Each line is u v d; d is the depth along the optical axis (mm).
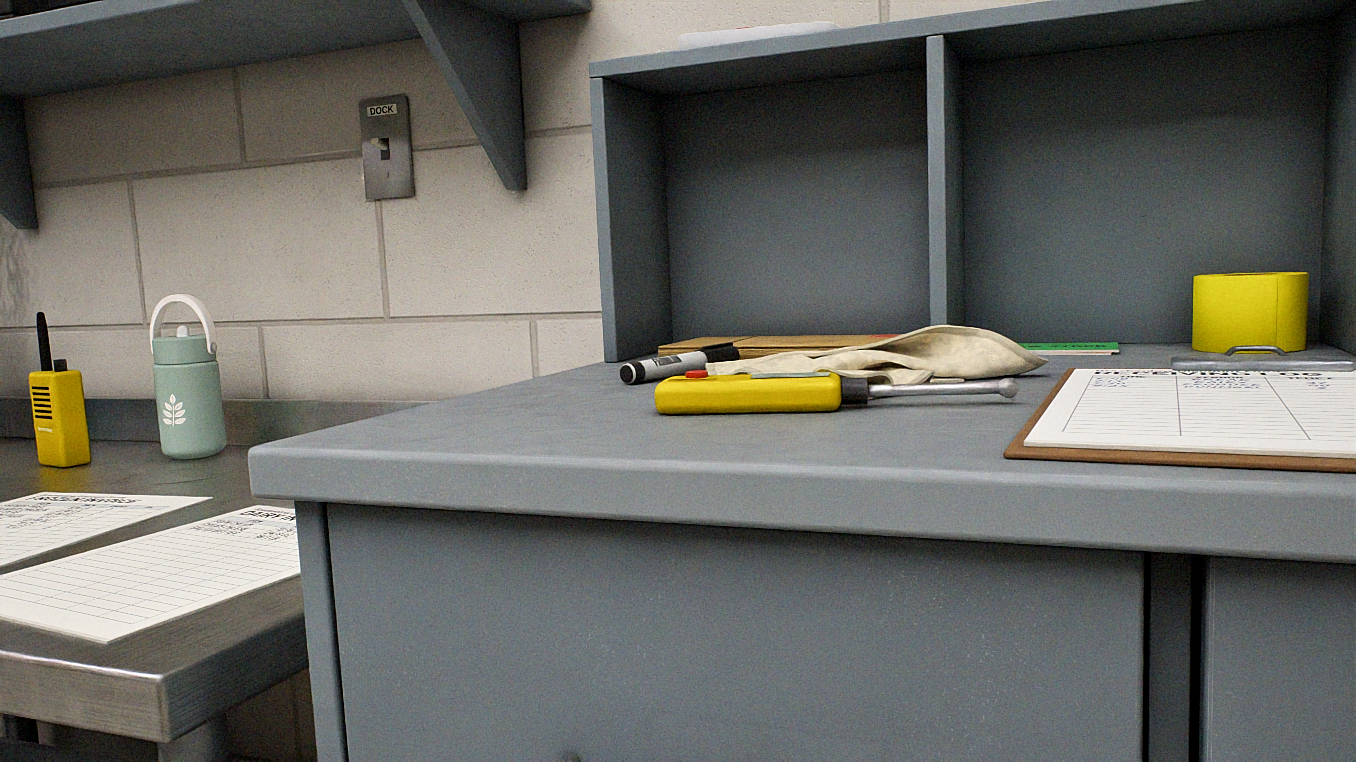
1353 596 379
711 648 482
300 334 1280
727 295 1035
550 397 705
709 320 1046
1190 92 856
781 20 1000
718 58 864
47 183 1416
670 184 1043
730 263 1030
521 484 487
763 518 442
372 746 571
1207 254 867
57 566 762
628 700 503
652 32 1053
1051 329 922
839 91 966
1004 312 935
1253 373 617
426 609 544
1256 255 853
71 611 653
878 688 453
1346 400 501
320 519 565
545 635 517
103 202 1380
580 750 518
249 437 1300
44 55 1156
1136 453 411
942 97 799
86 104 1368
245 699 598
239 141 1277
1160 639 425
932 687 444
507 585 522
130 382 1404
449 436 555
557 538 507
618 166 939
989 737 437
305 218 1254
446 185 1171
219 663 579
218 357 1337
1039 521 399
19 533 872
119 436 1389
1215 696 401
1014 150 914
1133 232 886
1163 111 866
